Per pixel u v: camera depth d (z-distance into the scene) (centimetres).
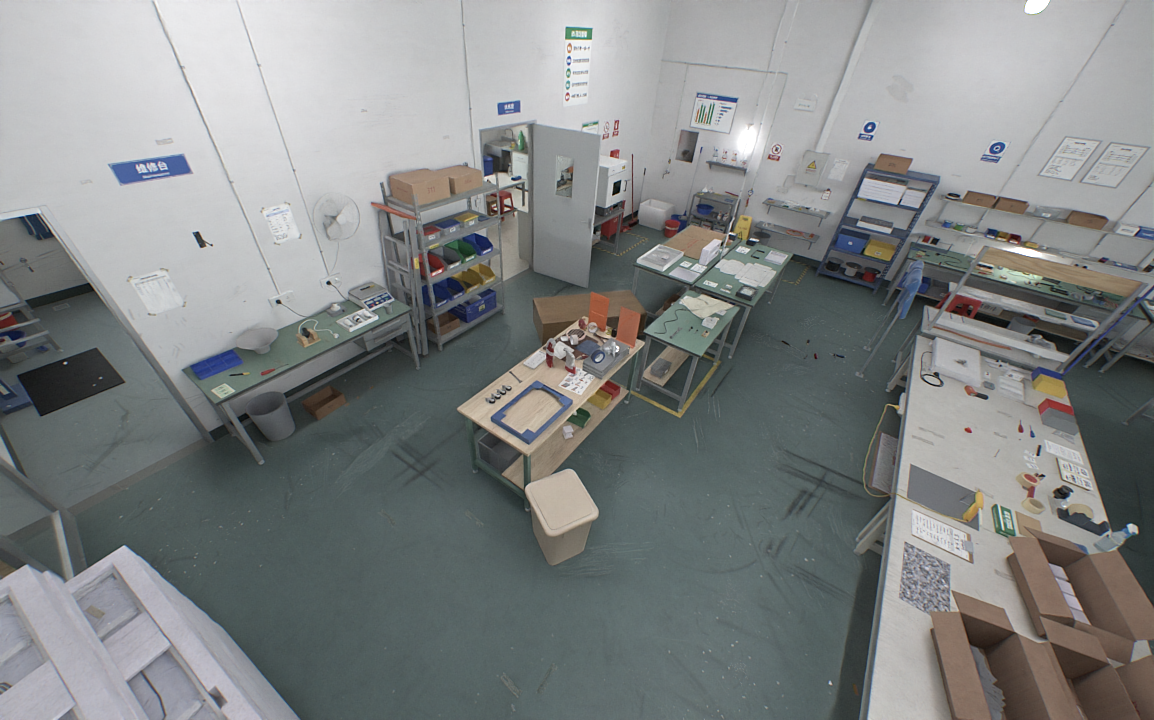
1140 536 355.0
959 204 591.3
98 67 244.0
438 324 476.9
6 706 138.5
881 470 392.6
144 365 452.8
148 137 271.3
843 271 700.1
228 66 288.2
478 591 293.4
